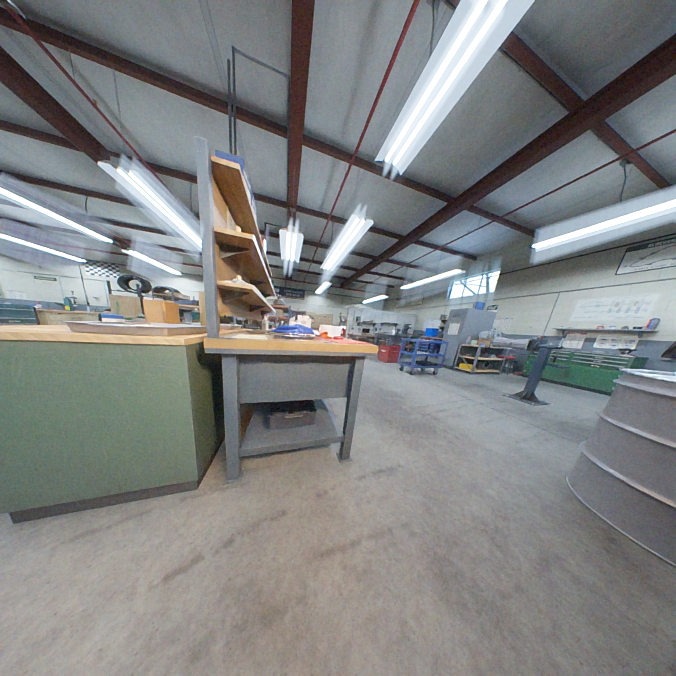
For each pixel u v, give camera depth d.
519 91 1.775
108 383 0.585
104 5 1.450
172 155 2.762
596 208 3.178
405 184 2.867
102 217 4.798
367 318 7.211
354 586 0.526
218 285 0.643
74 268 6.371
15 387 0.521
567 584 0.565
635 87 1.481
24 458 0.570
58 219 3.435
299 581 0.528
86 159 2.953
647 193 2.817
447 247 5.045
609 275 3.194
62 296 6.462
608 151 2.262
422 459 1.081
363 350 0.829
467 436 1.369
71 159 2.970
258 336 0.877
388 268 6.964
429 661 0.414
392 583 0.538
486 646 0.440
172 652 0.402
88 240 6.297
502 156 2.399
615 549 0.674
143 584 0.499
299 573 0.545
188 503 0.725
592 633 0.472
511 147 2.281
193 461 0.738
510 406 2.063
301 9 1.232
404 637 0.444
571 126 1.858
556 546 0.669
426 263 6.218
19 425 0.546
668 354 2.655
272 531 0.649
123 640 0.412
